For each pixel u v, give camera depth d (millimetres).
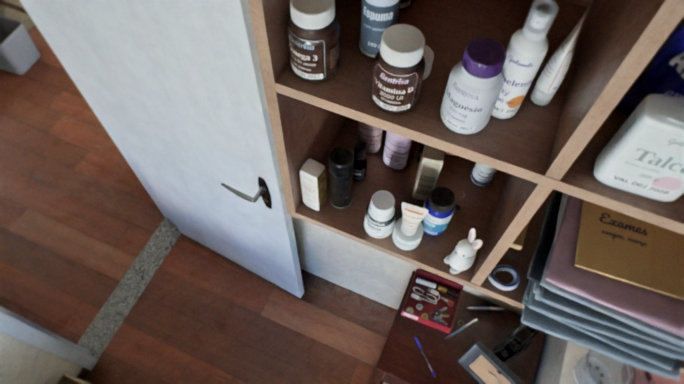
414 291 1776
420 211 870
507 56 567
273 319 2264
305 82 672
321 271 2292
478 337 1708
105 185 2614
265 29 590
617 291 794
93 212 2533
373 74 619
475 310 1756
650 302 784
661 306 780
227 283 2349
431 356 1675
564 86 671
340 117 1068
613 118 644
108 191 2596
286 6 621
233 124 1245
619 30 496
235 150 1363
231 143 1340
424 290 1787
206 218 2036
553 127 636
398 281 1996
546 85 623
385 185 1036
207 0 905
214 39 992
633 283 793
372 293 2247
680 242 829
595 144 623
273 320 2262
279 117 735
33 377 1811
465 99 574
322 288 2340
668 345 810
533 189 638
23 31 2889
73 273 2368
